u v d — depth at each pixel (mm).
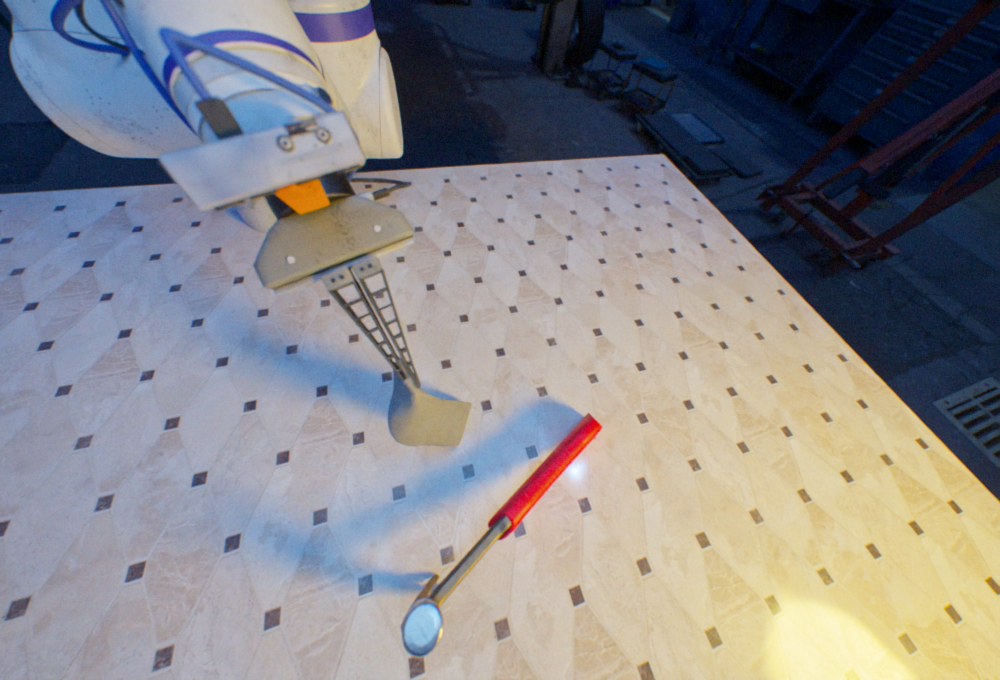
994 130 2558
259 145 146
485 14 4236
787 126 3272
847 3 2831
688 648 337
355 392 447
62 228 547
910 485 462
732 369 540
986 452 1438
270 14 185
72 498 349
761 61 3633
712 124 3093
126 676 285
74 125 263
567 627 336
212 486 369
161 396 416
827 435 492
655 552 382
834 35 3317
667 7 5655
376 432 421
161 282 510
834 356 580
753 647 343
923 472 476
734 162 2631
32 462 363
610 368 514
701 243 719
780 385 533
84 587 312
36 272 495
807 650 347
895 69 2672
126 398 410
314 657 304
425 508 380
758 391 521
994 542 431
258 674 294
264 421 413
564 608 344
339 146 160
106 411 400
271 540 348
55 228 545
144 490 360
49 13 224
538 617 337
